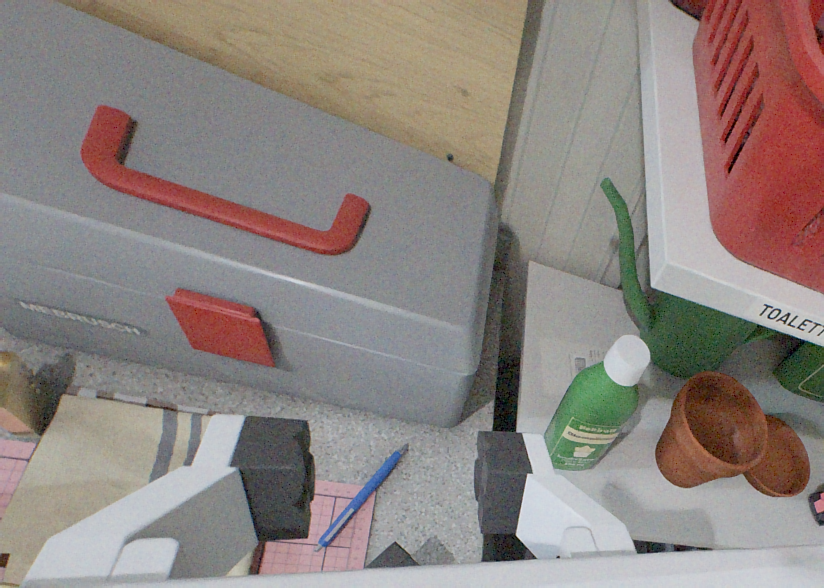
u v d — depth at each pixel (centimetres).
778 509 72.6
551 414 61.5
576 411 48.6
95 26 39.0
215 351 42.9
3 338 43.8
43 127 35.1
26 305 39.9
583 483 60.3
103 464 43.0
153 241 35.8
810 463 78.8
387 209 44.8
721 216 25.0
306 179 42.4
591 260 70.5
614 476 62.5
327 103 48.7
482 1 42.2
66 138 35.5
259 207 39.8
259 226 38.4
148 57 40.0
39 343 44.8
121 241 35.4
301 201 41.5
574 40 47.3
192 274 37.7
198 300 38.2
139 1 41.4
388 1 42.0
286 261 39.3
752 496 71.3
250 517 9.1
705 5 32.1
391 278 42.7
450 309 44.2
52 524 40.3
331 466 51.7
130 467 43.7
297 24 43.1
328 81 47.0
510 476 10.6
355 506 50.3
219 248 37.5
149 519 7.2
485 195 50.1
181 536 7.8
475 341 46.2
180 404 47.8
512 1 42.2
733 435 64.5
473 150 53.3
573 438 52.4
